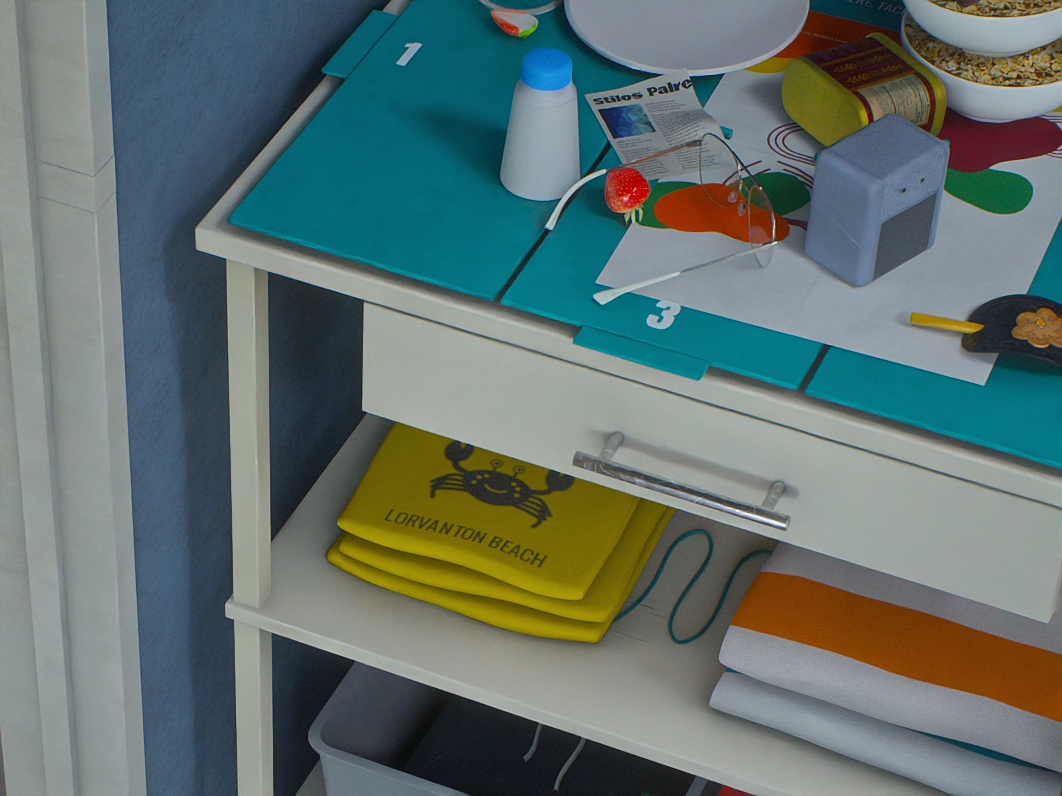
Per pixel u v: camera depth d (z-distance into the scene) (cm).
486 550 267.5
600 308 234.1
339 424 298.9
